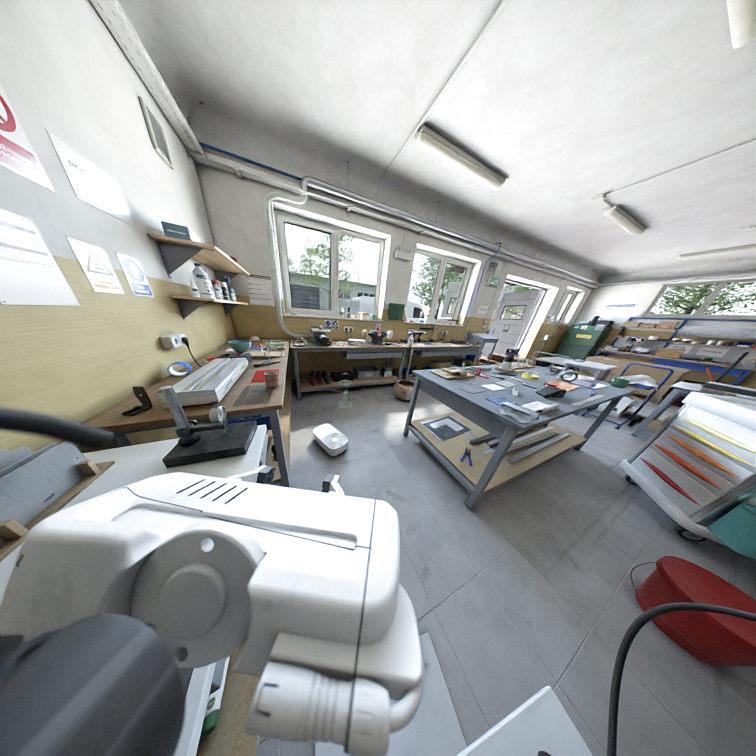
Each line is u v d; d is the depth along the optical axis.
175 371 1.073
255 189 1.887
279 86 1.334
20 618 0.072
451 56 1.119
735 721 0.579
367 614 0.069
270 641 0.068
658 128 1.424
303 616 0.069
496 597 0.805
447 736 0.524
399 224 2.521
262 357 1.534
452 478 1.398
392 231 2.575
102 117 0.815
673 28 0.958
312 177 1.883
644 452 1.386
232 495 0.125
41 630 0.071
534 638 0.706
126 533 0.080
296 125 1.607
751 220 2.413
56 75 0.655
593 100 1.281
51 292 0.585
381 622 0.070
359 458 1.526
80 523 0.083
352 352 2.473
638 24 0.954
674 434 1.245
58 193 0.629
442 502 1.208
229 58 1.202
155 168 1.132
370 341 3.025
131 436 0.814
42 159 0.595
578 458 1.718
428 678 0.606
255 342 2.230
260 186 1.892
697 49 1.022
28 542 0.077
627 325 4.723
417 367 3.482
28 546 0.077
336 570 0.082
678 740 0.546
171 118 1.332
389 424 2.038
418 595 0.794
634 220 2.574
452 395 1.224
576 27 0.978
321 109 1.465
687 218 2.467
